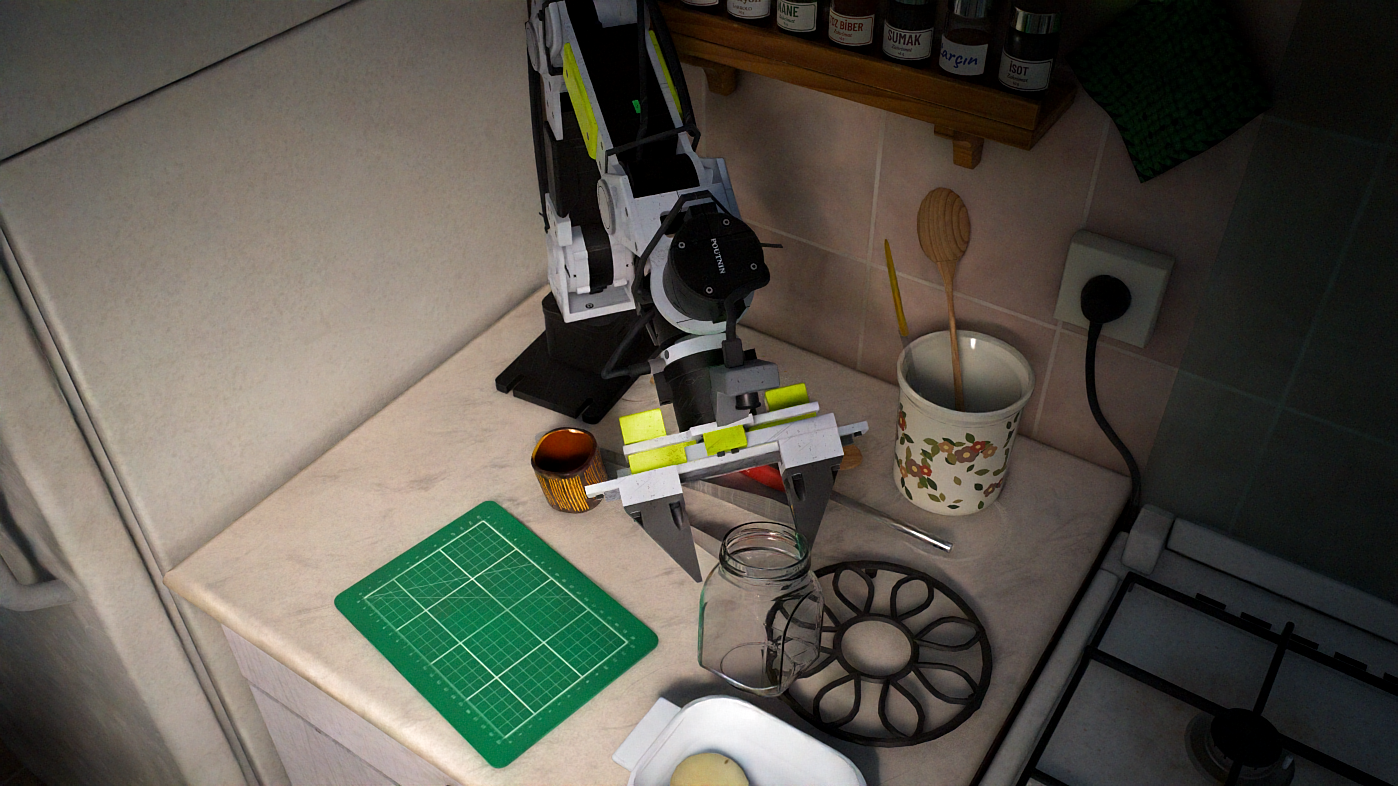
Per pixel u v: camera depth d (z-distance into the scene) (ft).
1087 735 3.254
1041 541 3.574
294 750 4.126
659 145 3.045
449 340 4.354
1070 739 3.245
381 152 3.728
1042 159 3.372
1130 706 3.323
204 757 4.063
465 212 4.169
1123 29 2.971
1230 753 3.119
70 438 3.162
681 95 2.918
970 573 3.483
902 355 3.543
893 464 3.752
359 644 3.317
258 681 3.914
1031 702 3.306
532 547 3.568
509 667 3.238
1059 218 3.446
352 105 3.560
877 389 4.116
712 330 2.649
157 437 3.401
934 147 3.553
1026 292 3.652
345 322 3.869
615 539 3.603
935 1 3.147
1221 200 3.142
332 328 3.829
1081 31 3.105
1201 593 3.591
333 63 3.442
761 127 3.884
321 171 3.552
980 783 3.125
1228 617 3.471
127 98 2.945
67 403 3.137
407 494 3.759
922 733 3.022
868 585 3.398
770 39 3.294
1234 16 2.871
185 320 3.335
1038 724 3.255
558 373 4.148
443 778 3.403
